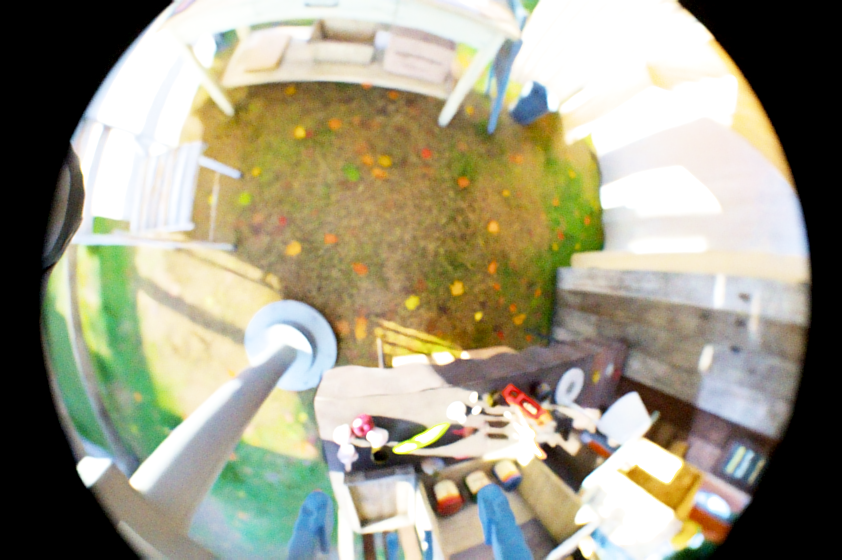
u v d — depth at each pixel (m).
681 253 0.713
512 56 0.573
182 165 0.419
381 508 0.574
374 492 0.554
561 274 1.501
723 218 0.607
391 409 0.540
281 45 0.562
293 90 0.818
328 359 1.073
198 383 0.867
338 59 0.700
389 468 0.529
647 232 1.269
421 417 0.572
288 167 0.911
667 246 1.107
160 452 0.173
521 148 1.322
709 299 0.512
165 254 0.723
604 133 1.452
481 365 0.717
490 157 1.251
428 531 0.341
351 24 0.586
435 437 0.557
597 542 5.105
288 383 1.016
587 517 0.359
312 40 0.528
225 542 0.906
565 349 0.862
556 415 0.791
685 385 0.591
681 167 0.840
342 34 0.640
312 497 0.103
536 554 0.392
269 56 0.562
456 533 0.527
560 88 1.104
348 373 0.618
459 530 0.539
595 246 1.704
